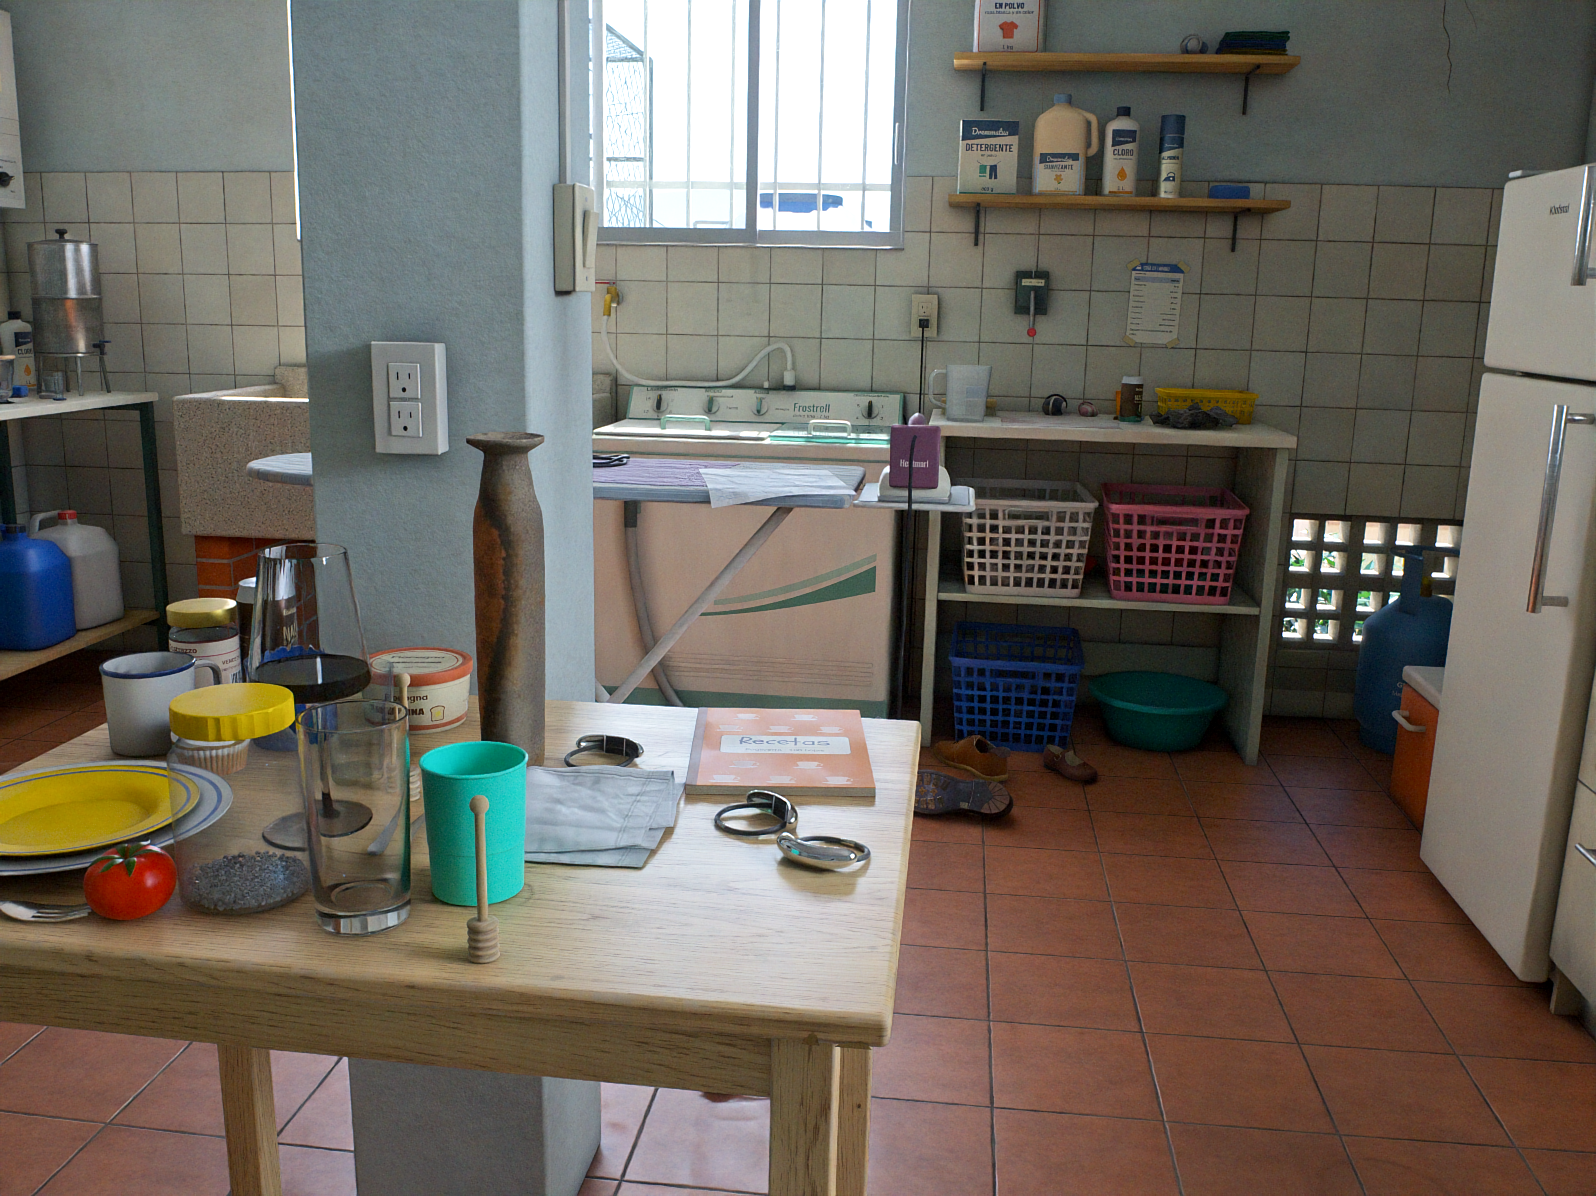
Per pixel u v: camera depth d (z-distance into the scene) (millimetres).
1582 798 2173
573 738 1305
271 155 3944
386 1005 901
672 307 3894
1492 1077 2080
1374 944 2520
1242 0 3540
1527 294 2399
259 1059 1505
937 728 3757
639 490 2016
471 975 847
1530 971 2289
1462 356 3660
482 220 1383
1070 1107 1989
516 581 1168
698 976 853
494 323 1404
